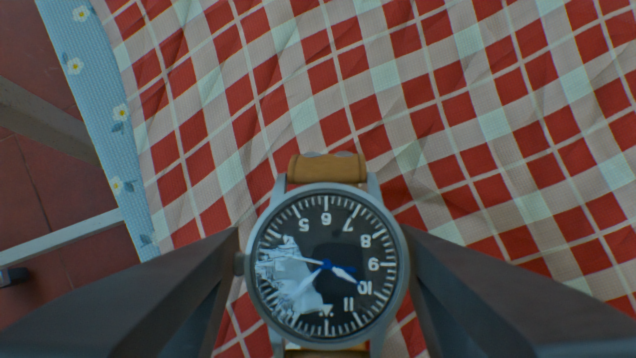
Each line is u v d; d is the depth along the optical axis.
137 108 0.205
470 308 0.093
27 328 0.077
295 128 0.200
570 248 0.185
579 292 0.088
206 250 0.119
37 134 0.465
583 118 0.193
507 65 0.199
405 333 0.183
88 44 0.214
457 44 0.202
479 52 0.201
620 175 0.189
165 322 0.092
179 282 0.098
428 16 0.205
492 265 0.104
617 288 0.182
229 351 0.185
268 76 0.205
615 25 0.199
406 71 0.202
